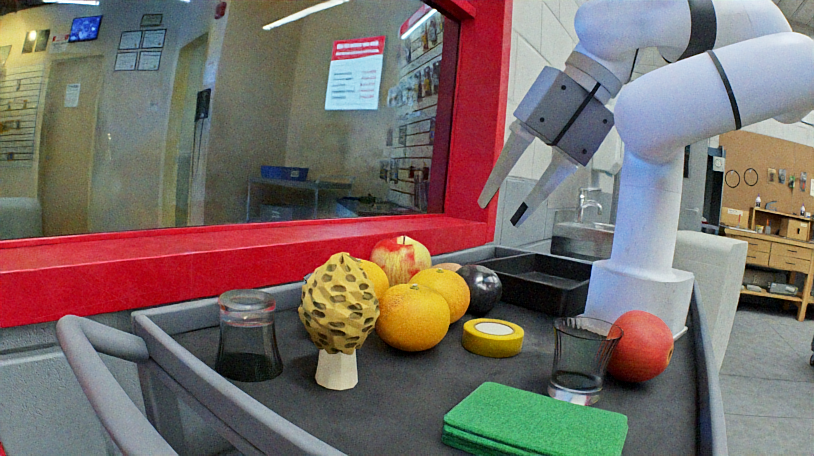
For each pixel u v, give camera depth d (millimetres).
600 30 419
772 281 3616
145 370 313
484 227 1065
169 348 275
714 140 4211
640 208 453
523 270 768
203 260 454
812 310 3651
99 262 342
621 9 400
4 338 249
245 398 230
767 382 1984
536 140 1340
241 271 502
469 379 351
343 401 294
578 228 1576
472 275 525
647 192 446
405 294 386
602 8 413
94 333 258
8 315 248
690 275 479
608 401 313
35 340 283
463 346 424
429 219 1026
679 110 339
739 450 1343
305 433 206
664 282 430
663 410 291
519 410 267
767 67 279
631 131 378
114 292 359
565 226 1603
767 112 294
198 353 328
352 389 314
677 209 449
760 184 3954
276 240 569
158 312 338
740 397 1850
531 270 792
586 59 471
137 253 398
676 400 307
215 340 361
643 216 451
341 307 290
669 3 367
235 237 558
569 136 512
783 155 3762
